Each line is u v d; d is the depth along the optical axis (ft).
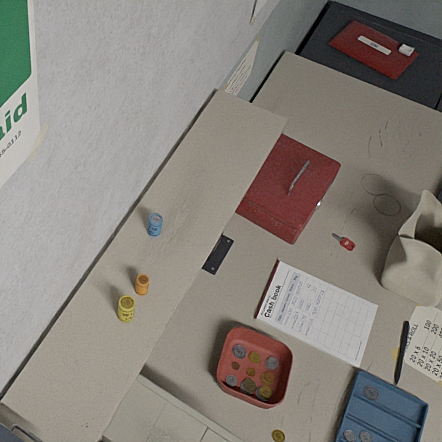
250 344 4.662
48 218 2.940
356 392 4.400
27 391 3.388
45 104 2.412
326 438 4.288
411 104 5.958
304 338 4.667
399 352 4.596
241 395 4.349
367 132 5.784
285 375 4.459
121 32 2.740
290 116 5.923
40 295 3.309
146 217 3.989
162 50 3.302
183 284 3.717
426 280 4.676
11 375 3.465
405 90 6.747
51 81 2.373
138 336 3.544
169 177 4.160
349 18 7.418
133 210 4.174
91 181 3.229
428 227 4.992
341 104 5.987
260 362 4.588
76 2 2.276
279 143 5.408
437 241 5.049
